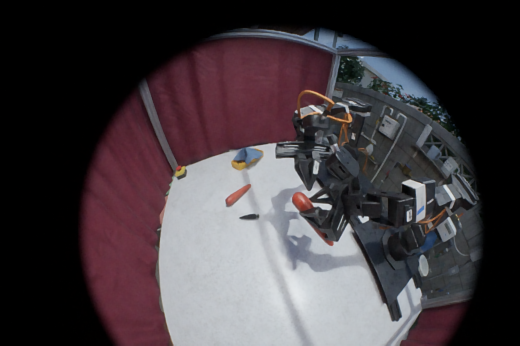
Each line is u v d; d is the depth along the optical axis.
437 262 0.584
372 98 0.673
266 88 0.473
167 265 0.393
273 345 0.304
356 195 0.180
